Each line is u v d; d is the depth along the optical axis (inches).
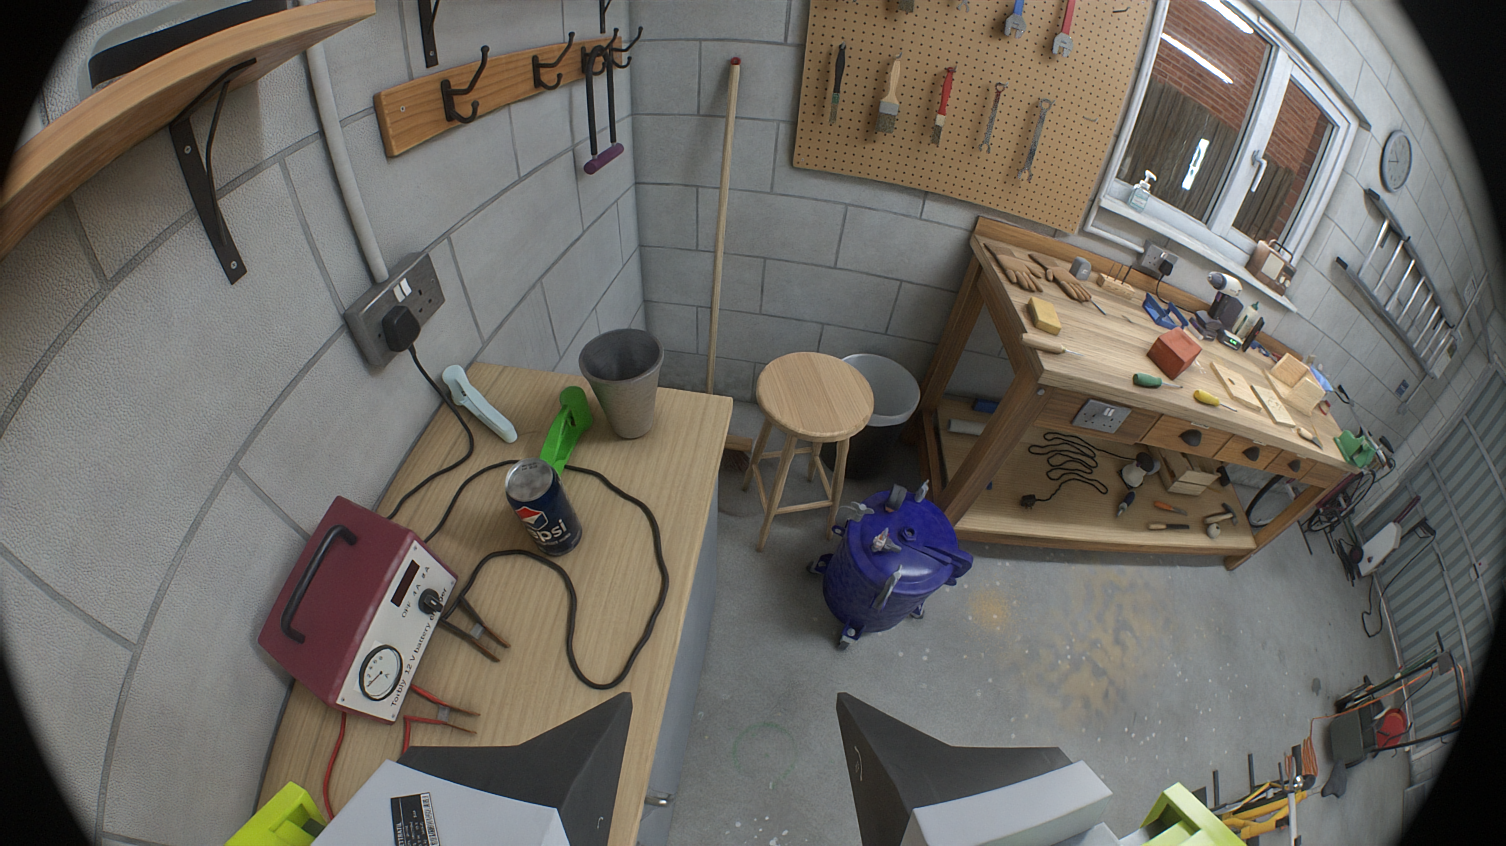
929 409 65.54
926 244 50.73
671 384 75.50
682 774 39.30
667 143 46.27
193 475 8.58
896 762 2.90
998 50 31.39
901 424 57.72
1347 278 28.26
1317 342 38.66
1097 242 44.25
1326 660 34.95
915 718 43.99
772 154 45.90
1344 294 30.23
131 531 5.48
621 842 11.66
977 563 57.89
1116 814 31.41
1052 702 43.73
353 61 11.21
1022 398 35.44
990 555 58.73
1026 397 35.25
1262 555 55.48
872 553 42.14
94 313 3.62
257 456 11.89
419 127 16.50
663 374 74.07
